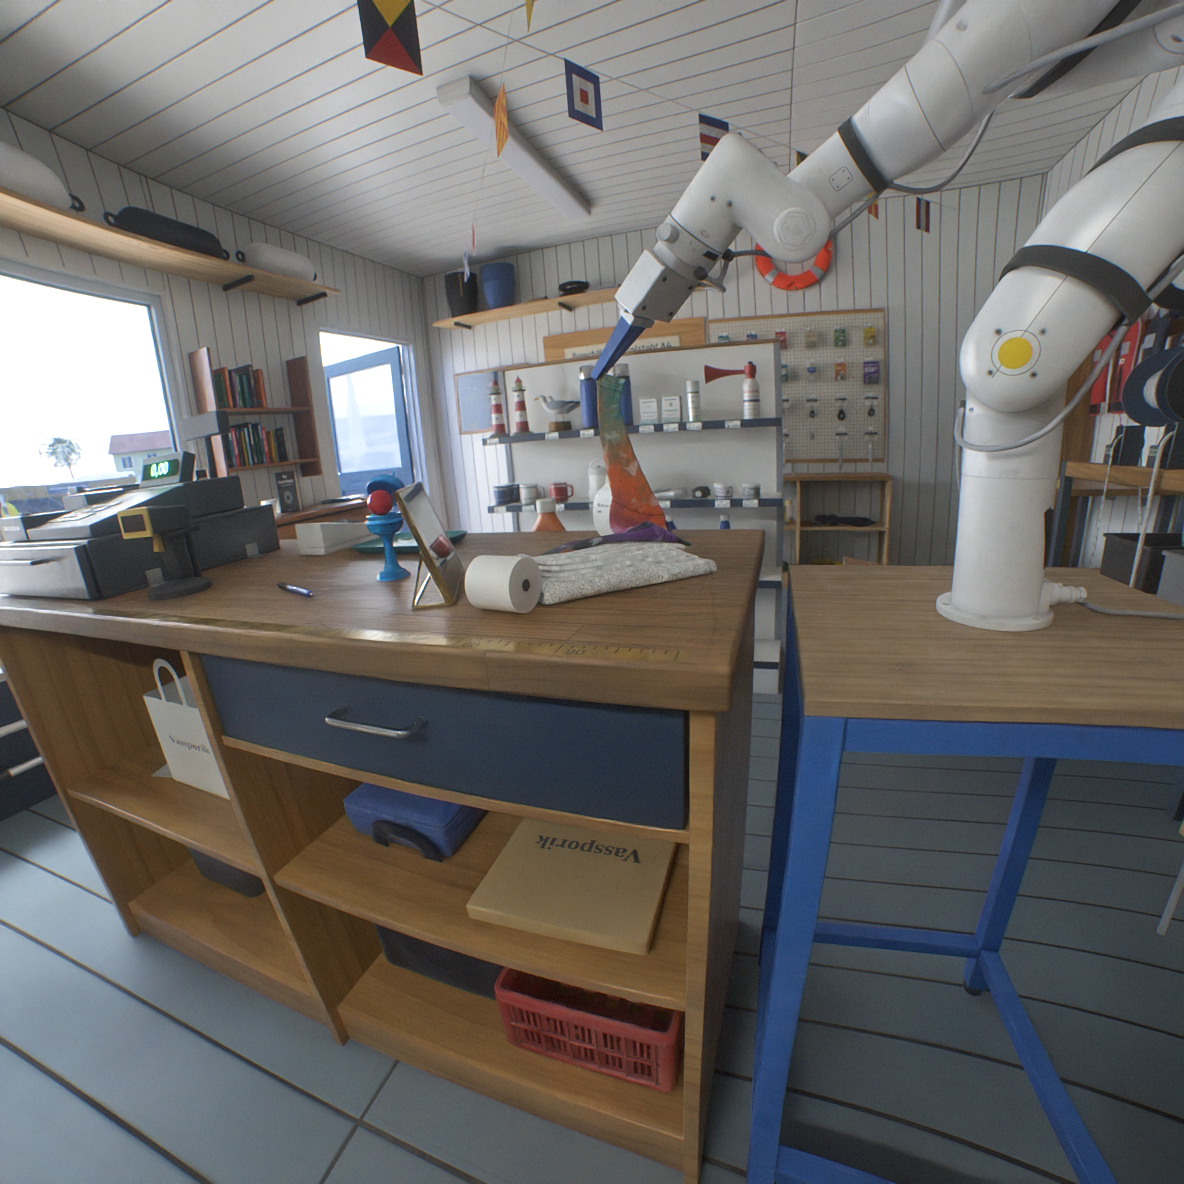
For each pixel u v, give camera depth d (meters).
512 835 0.859
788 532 3.989
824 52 1.845
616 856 0.796
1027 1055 0.713
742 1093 0.811
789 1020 0.524
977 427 0.504
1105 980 0.917
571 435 2.302
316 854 0.855
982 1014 0.884
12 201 1.683
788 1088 0.811
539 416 2.559
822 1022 0.916
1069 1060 0.804
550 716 0.512
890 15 1.698
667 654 0.435
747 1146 0.737
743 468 2.325
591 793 0.523
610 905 0.702
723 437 2.315
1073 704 0.355
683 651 0.438
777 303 3.542
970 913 1.100
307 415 3.187
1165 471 1.349
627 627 0.505
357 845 0.879
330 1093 0.841
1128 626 0.481
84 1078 0.882
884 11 1.681
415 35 1.210
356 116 2.031
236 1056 0.905
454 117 2.029
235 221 2.688
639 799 0.507
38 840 1.531
